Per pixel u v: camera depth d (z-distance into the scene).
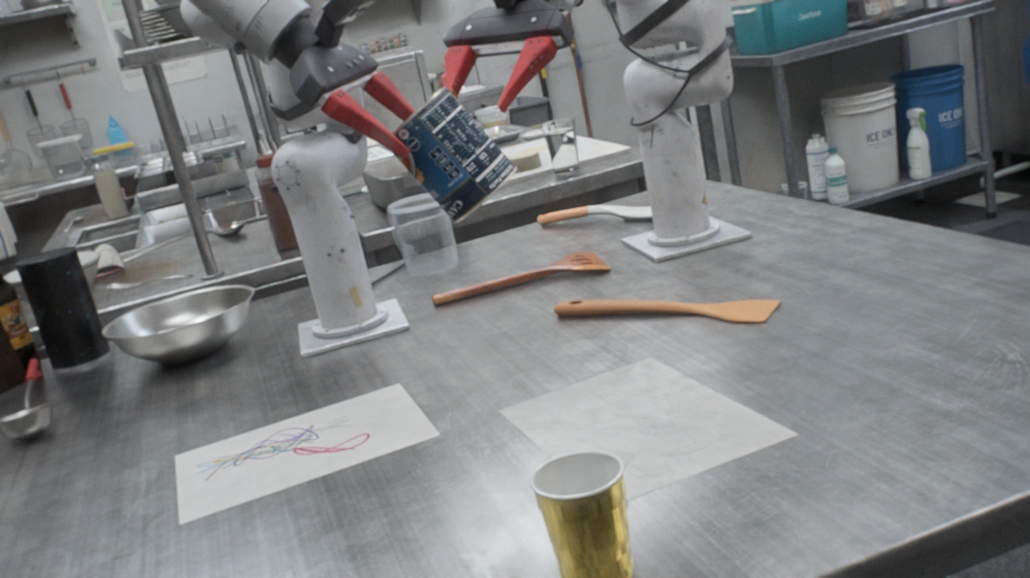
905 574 0.802
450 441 1.154
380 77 1.094
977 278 1.303
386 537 0.973
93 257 2.181
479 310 1.619
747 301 1.382
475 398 1.263
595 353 1.326
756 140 4.482
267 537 1.026
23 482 1.318
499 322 1.538
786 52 3.828
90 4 5.201
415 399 1.303
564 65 6.029
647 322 1.399
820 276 1.435
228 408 1.423
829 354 1.169
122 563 1.041
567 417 1.149
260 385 1.490
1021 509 0.826
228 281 2.077
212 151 5.084
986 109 4.188
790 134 3.933
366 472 1.123
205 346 1.654
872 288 1.347
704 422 1.066
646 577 0.821
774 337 1.253
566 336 1.413
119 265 2.360
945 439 0.934
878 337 1.188
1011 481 0.848
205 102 5.456
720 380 1.161
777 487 0.913
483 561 0.895
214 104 5.472
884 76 4.617
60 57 5.206
